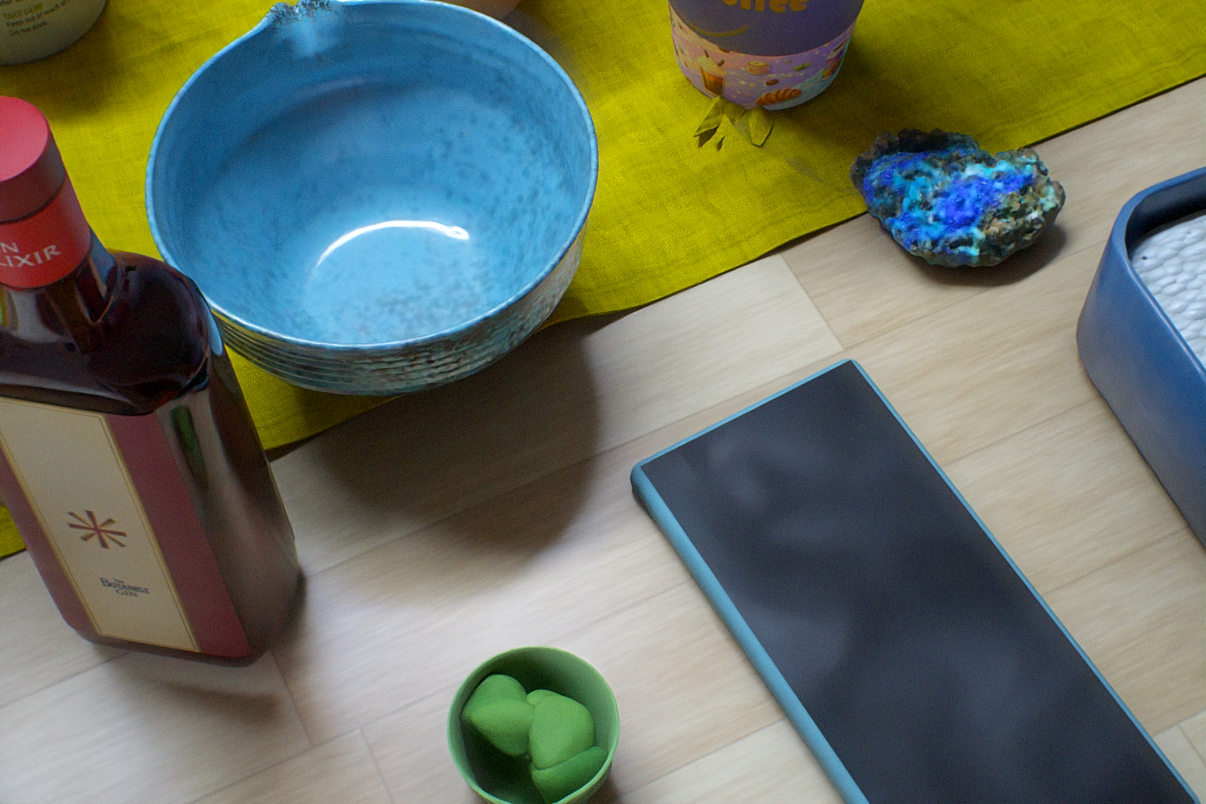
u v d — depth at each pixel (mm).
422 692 453
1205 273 476
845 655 449
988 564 463
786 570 461
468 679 427
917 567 462
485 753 444
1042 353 510
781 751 446
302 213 506
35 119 319
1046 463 490
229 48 475
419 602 466
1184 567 474
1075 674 447
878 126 552
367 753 444
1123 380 482
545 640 461
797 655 449
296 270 503
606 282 518
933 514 470
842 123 552
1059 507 483
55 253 331
